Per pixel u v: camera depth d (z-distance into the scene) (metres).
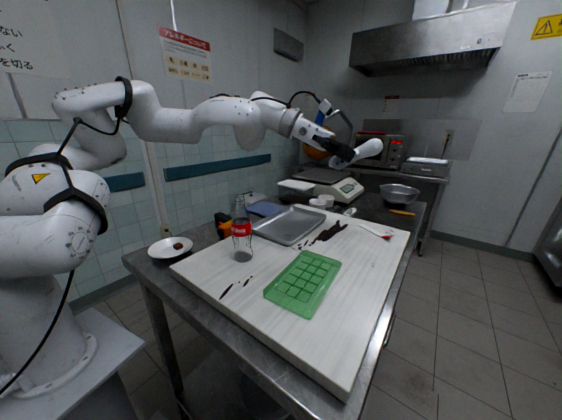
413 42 1.699
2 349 0.348
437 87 2.154
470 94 2.034
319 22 2.597
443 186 1.903
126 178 1.503
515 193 2.055
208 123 0.501
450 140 2.197
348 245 0.650
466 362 1.214
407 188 1.133
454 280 1.865
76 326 0.429
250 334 0.402
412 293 1.709
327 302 0.439
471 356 1.247
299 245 0.643
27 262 0.301
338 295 0.458
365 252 0.616
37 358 0.370
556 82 1.732
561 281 1.585
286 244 0.630
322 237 0.692
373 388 1.084
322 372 0.315
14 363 0.361
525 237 2.105
